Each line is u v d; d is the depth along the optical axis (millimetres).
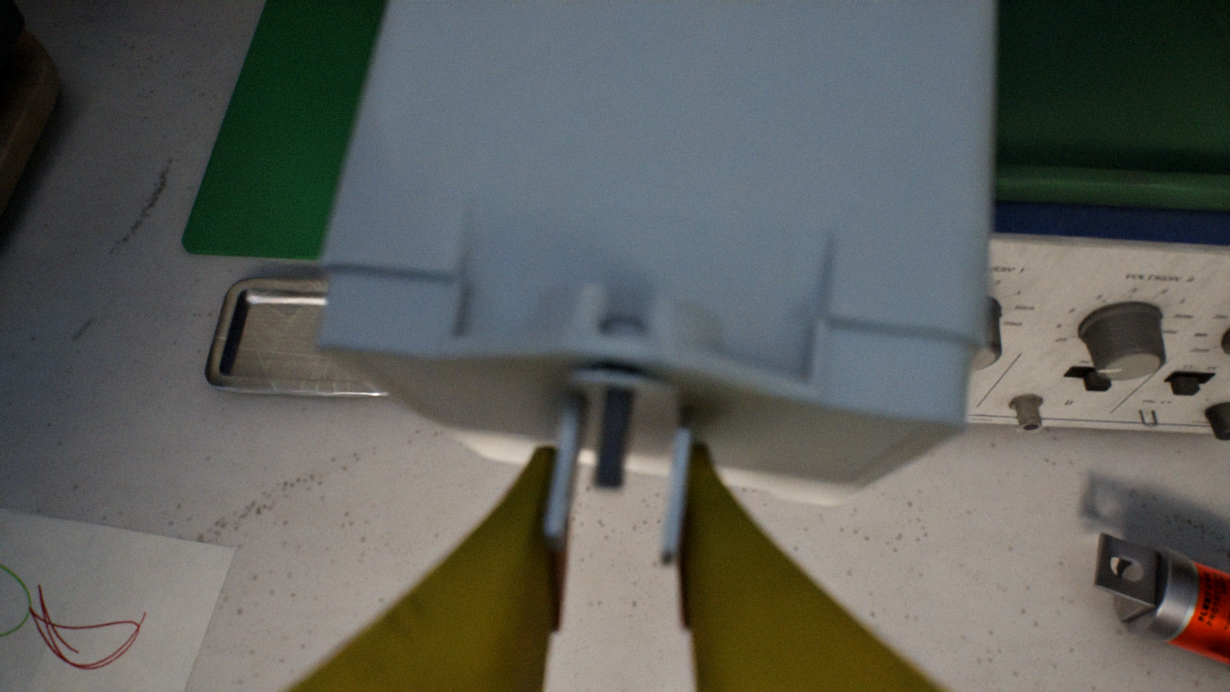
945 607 392
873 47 99
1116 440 436
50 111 499
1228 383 382
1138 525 414
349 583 389
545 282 98
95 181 498
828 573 398
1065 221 310
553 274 98
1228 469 430
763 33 101
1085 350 364
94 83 536
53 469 411
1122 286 325
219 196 489
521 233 98
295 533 400
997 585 398
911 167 95
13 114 476
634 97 100
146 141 513
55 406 427
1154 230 310
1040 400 397
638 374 91
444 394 117
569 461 101
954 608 392
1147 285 324
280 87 532
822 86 98
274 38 554
